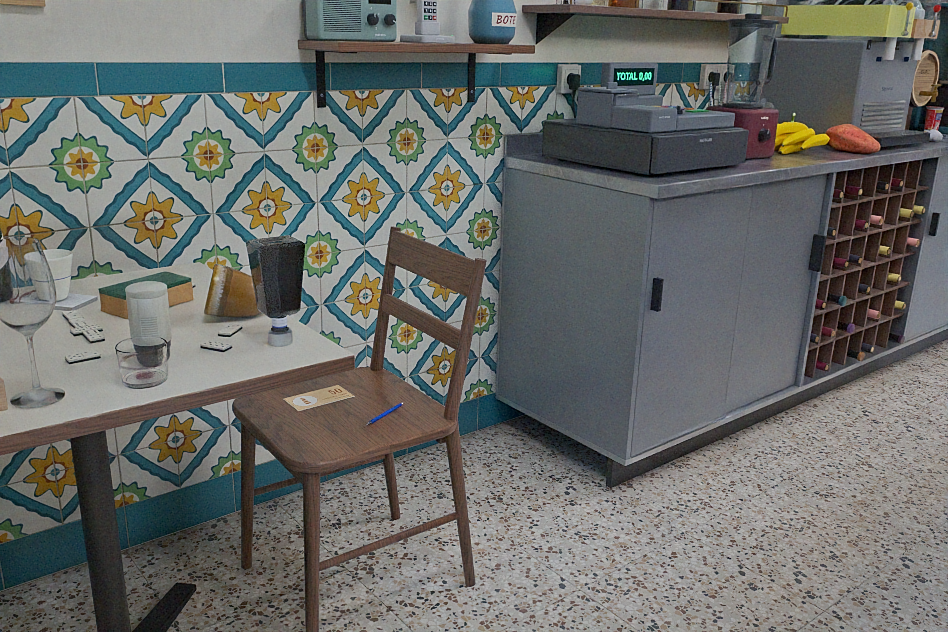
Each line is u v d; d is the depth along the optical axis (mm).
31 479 1923
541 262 2502
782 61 3077
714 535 2243
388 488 2233
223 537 2173
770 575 2082
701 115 2314
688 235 2288
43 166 1769
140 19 1811
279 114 2066
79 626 1839
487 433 2777
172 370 1310
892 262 3228
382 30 2066
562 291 2454
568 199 2366
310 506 1674
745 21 2501
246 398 1912
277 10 1995
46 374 1282
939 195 3220
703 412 2571
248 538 2020
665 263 2256
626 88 2507
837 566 2125
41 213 1789
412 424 1808
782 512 2361
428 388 2608
